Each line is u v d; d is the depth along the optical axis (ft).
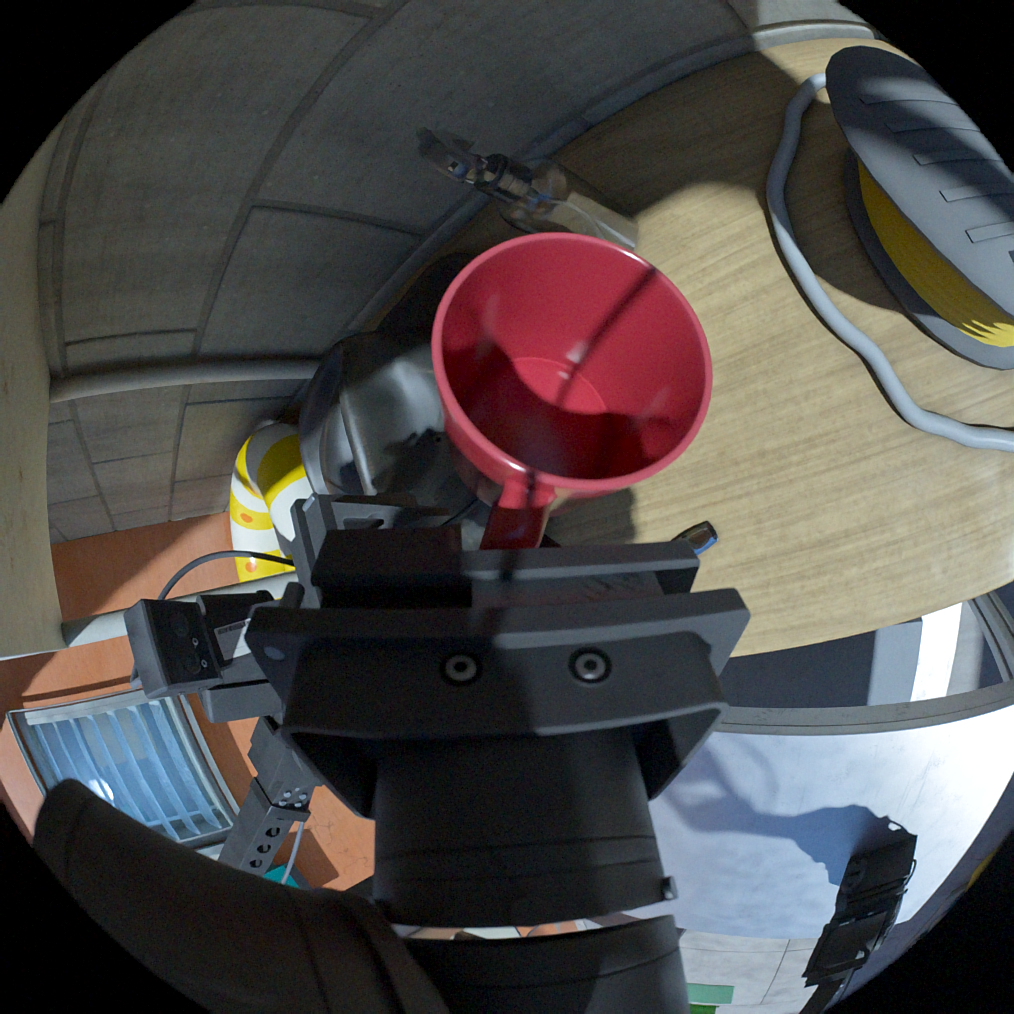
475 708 0.228
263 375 1.658
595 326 0.556
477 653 0.260
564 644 0.267
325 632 0.250
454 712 0.225
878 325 0.607
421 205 1.148
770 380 0.801
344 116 0.686
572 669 0.250
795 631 0.822
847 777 0.886
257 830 0.762
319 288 1.390
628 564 0.312
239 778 3.182
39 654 1.886
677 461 0.976
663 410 0.493
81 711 2.099
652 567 0.316
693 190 0.804
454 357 0.500
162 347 1.231
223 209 0.804
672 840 1.350
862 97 0.220
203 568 3.653
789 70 0.474
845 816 0.863
